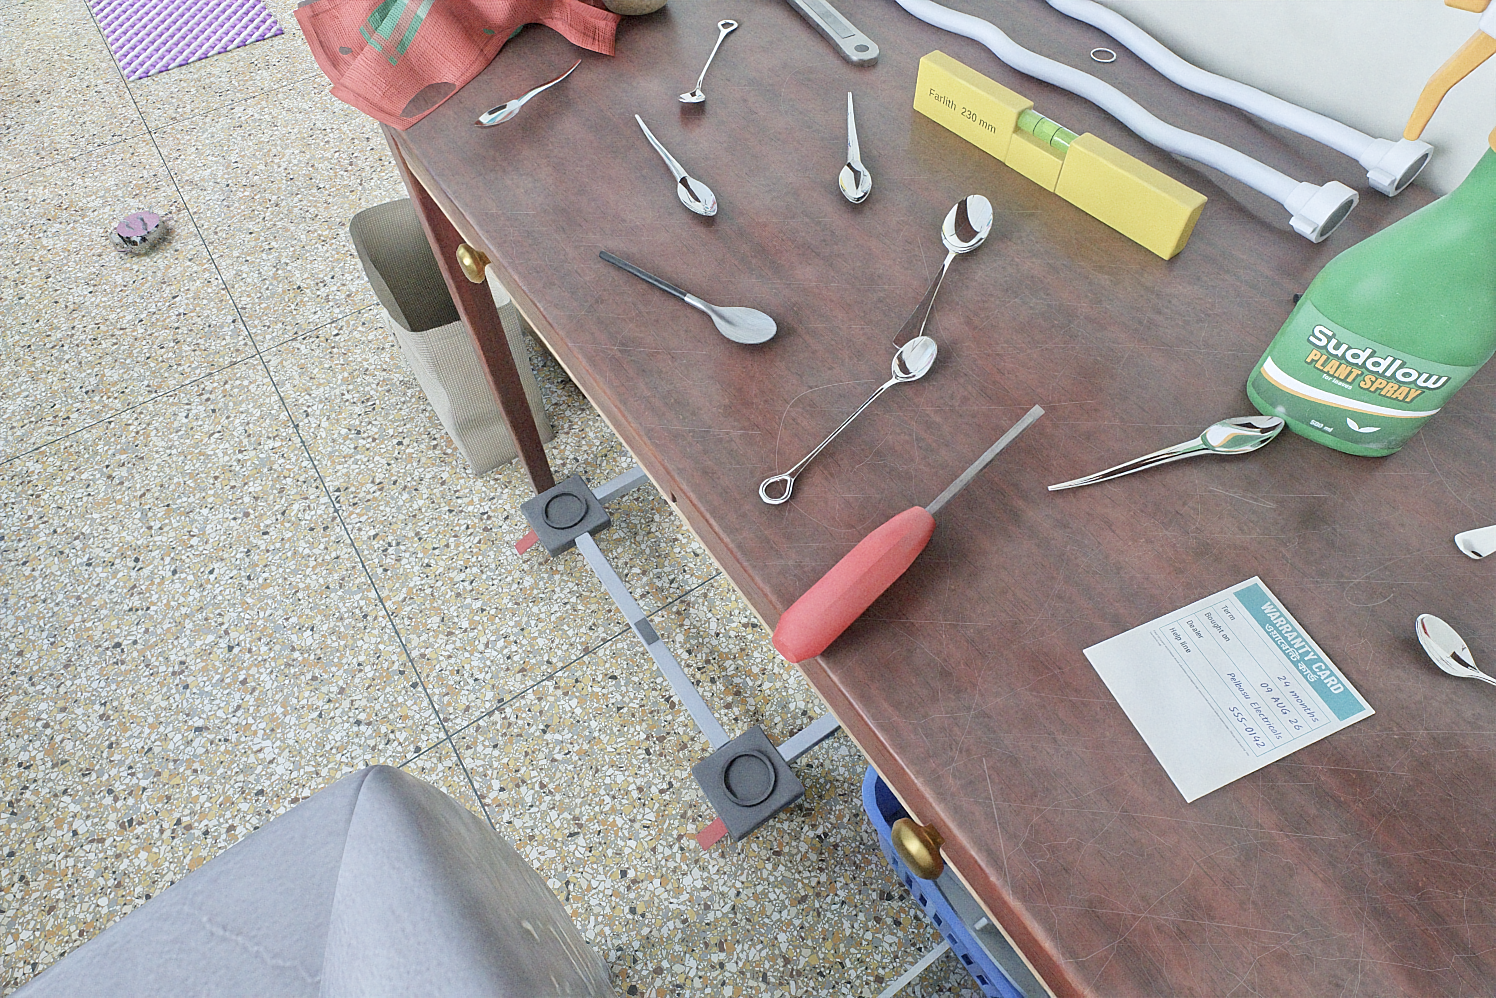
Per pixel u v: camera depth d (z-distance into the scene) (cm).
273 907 40.6
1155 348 50.8
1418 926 33.2
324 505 141.8
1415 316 39.1
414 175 88.4
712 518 44.9
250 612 130.8
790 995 100.1
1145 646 40.0
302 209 186.9
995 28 69.1
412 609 130.3
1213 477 45.5
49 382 159.5
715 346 51.9
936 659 40.1
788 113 65.8
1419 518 43.7
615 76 69.4
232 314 168.5
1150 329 51.7
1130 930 33.4
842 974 101.1
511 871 54.3
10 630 130.2
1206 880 34.4
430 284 151.7
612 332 52.9
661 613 128.7
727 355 51.5
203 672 125.4
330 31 73.9
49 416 154.7
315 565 135.3
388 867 40.9
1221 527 43.7
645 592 130.9
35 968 103.9
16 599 133.3
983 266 55.3
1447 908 33.6
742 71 69.3
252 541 138.2
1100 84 64.2
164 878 109.4
